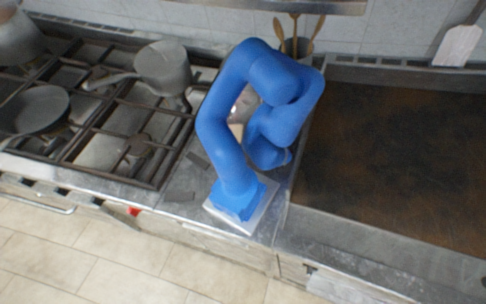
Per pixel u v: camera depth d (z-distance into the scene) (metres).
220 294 1.524
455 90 0.948
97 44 1.359
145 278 1.621
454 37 0.834
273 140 0.644
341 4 0.521
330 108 0.982
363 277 0.689
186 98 1.214
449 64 0.871
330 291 0.962
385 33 0.928
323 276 0.951
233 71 0.574
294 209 0.825
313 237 0.776
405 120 0.916
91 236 1.803
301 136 0.842
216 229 0.793
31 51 1.279
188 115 1.023
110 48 1.301
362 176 0.827
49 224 1.888
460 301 0.651
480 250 0.699
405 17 0.875
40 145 1.380
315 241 0.745
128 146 0.978
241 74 0.568
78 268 1.707
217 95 0.609
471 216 0.740
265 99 0.511
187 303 1.524
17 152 1.017
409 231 0.734
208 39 1.184
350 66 0.981
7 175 1.245
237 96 0.637
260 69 0.505
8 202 2.018
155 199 0.871
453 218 0.741
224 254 1.394
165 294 1.563
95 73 1.255
